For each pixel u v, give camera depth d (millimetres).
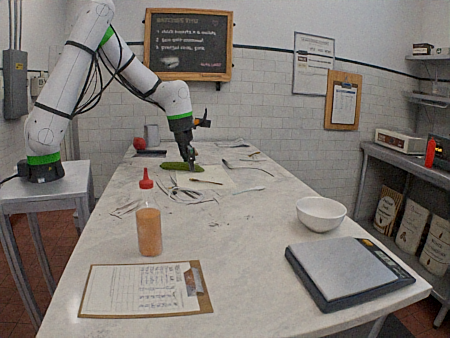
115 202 831
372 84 1926
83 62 722
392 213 1899
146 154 1422
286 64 1768
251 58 1717
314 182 2061
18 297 1376
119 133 1697
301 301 448
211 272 532
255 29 1665
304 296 461
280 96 1824
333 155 2028
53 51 2991
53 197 765
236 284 498
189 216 768
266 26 1671
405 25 1833
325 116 1908
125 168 1178
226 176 1119
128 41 1546
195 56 1645
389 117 2039
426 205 2014
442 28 1660
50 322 349
